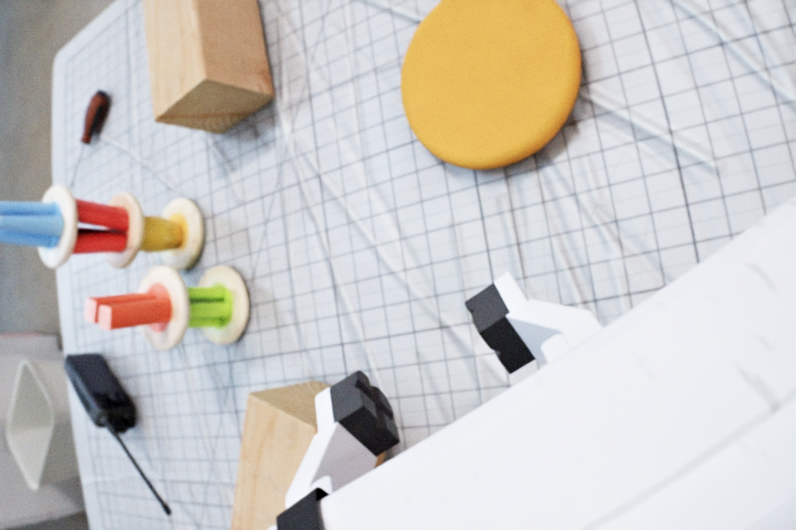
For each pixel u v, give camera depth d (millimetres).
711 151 401
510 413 124
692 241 409
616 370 116
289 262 606
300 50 604
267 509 498
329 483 150
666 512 94
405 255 534
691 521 90
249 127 641
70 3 2777
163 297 579
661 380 109
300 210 599
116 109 789
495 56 462
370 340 553
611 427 108
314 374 588
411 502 121
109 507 799
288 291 607
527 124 448
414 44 501
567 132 458
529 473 111
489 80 465
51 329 2759
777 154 376
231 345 651
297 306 600
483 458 119
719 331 108
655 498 97
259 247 629
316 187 589
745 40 384
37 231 532
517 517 106
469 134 474
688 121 409
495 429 123
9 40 3224
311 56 596
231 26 592
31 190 2912
